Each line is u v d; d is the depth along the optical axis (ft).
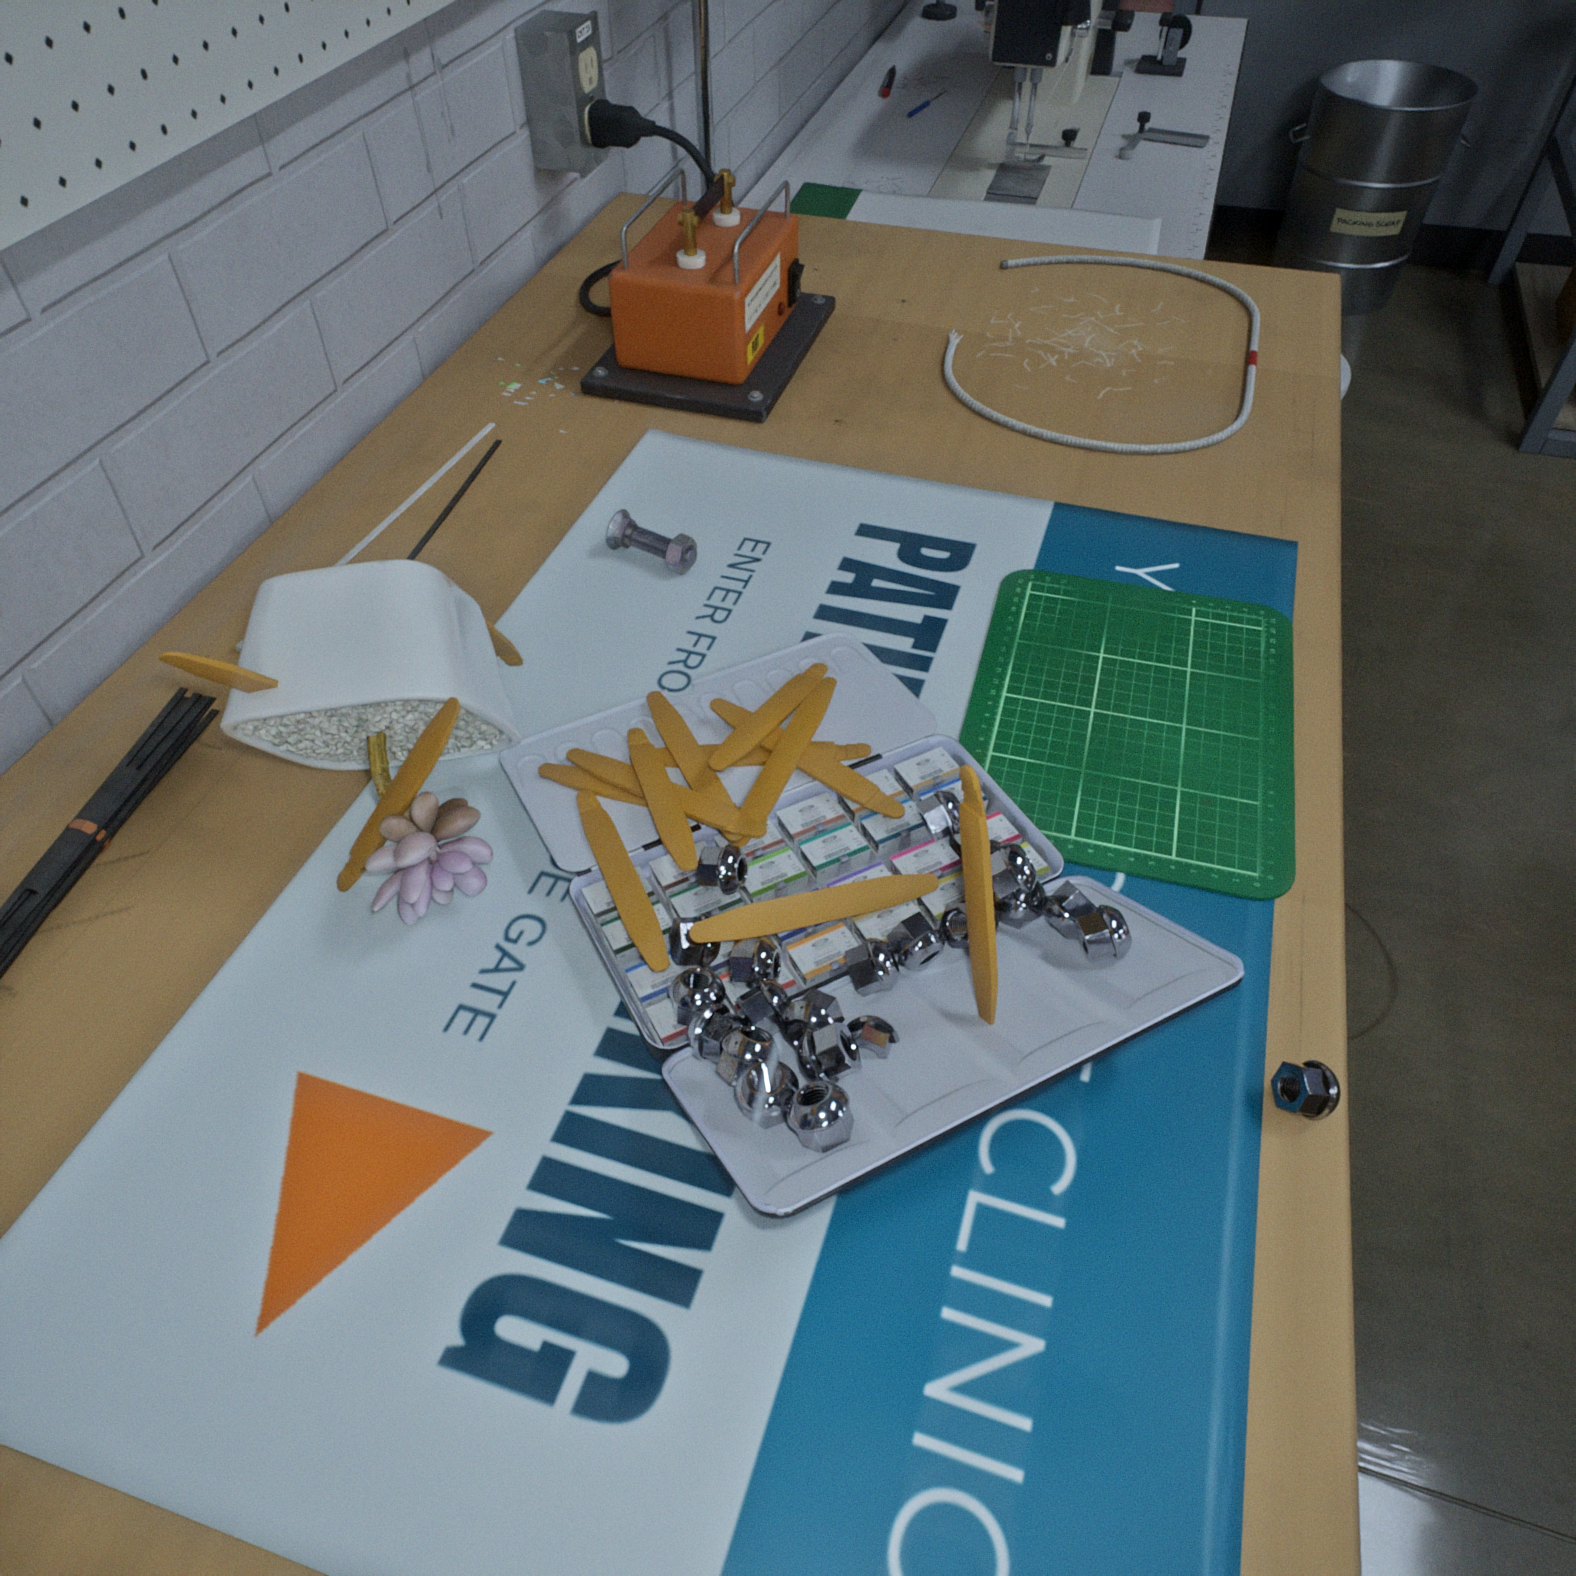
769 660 2.253
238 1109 1.666
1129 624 2.387
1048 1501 1.338
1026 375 3.110
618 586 2.489
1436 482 8.132
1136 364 3.146
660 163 4.328
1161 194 5.119
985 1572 1.293
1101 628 2.379
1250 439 2.886
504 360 3.173
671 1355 1.443
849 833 1.951
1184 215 4.965
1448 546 7.628
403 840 1.735
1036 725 2.186
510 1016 1.770
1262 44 9.716
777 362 3.083
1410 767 6.282
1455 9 9.238
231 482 2.574
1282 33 9.632
